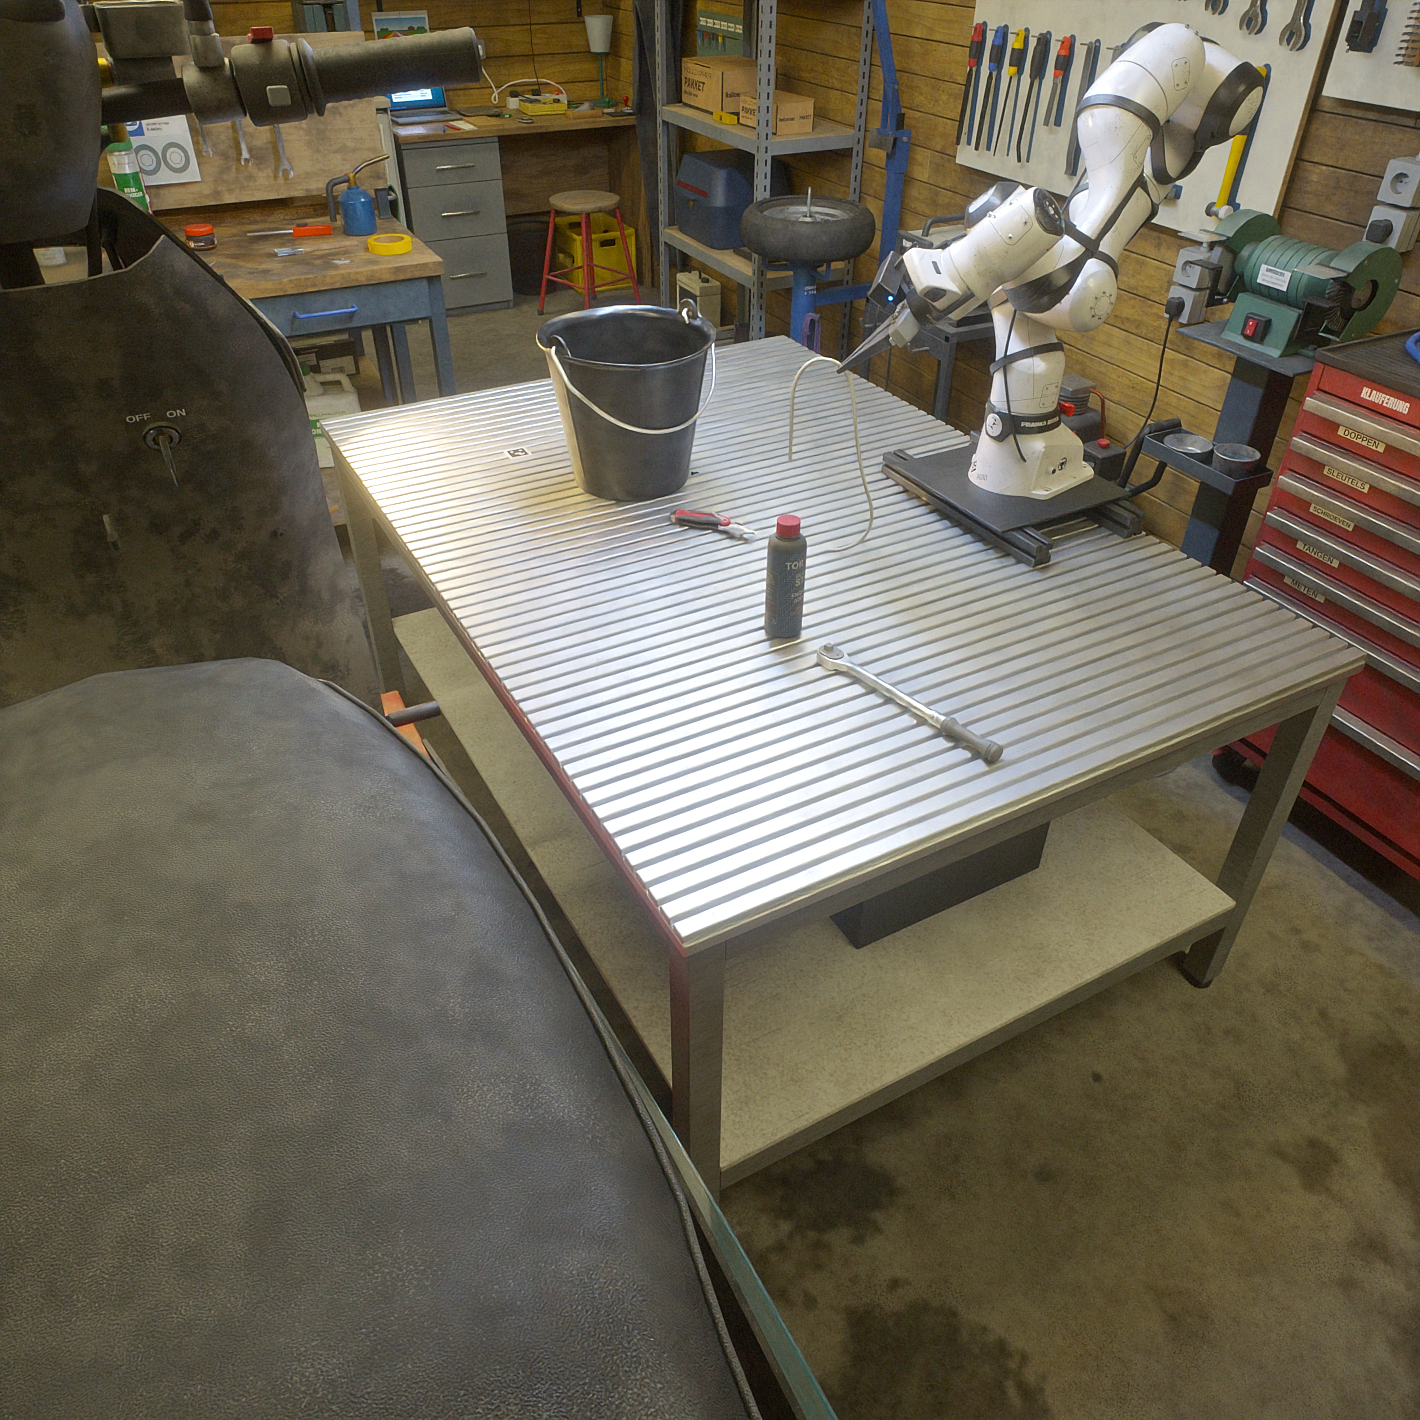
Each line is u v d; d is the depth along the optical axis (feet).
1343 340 7.021
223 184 9.475
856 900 4.289
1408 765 6.516
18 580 3.271
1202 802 8.025
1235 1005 6.579
